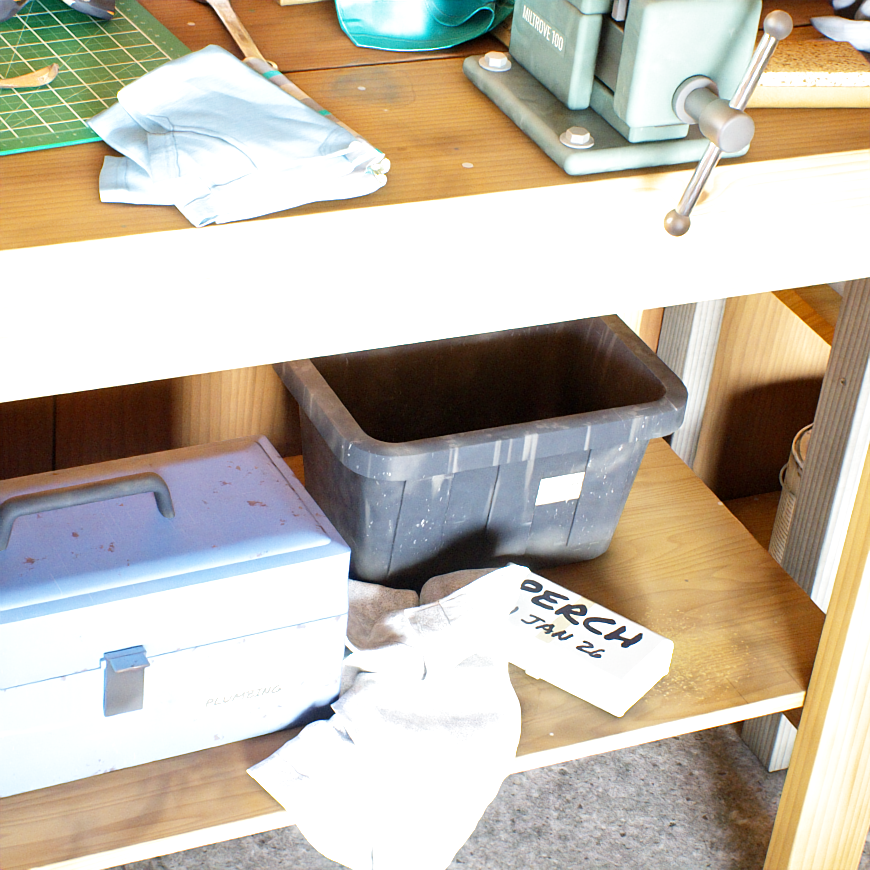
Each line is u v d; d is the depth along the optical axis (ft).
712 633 7.217
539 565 7.370
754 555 7.605
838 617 6.781
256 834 7.655
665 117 5.055
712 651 7.138
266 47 5.582
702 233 5.471
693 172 5.248
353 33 5.681
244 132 4.930
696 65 5.012
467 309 5.291
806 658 7.158
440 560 7.154
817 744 6.993
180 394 7.670
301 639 6.437
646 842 7.820
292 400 7.886
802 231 5.606
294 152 4.888
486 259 5.235
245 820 6.279
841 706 6.919
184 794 6.338
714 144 4.949
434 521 7.016
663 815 7.945
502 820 7.838
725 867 7.756
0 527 6.129
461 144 5.234
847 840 7.312
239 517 6.403
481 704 6.712
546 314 5.401
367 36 5.675
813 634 7.268
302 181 4.860
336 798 6.375
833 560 7.705
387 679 6.762
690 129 5.292
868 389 7.319
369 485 6.876
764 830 7.934
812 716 6.995
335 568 6.363
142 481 6.275
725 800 8.046
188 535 6.305
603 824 7.874
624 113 5.040
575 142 5.154
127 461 6.597
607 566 7.465
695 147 5.241
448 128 5.300
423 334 5.276
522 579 6.921
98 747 6.304
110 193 4.806
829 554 7.679
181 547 6.255
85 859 6.097
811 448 7.626
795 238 5.609
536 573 7.391
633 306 5.504
